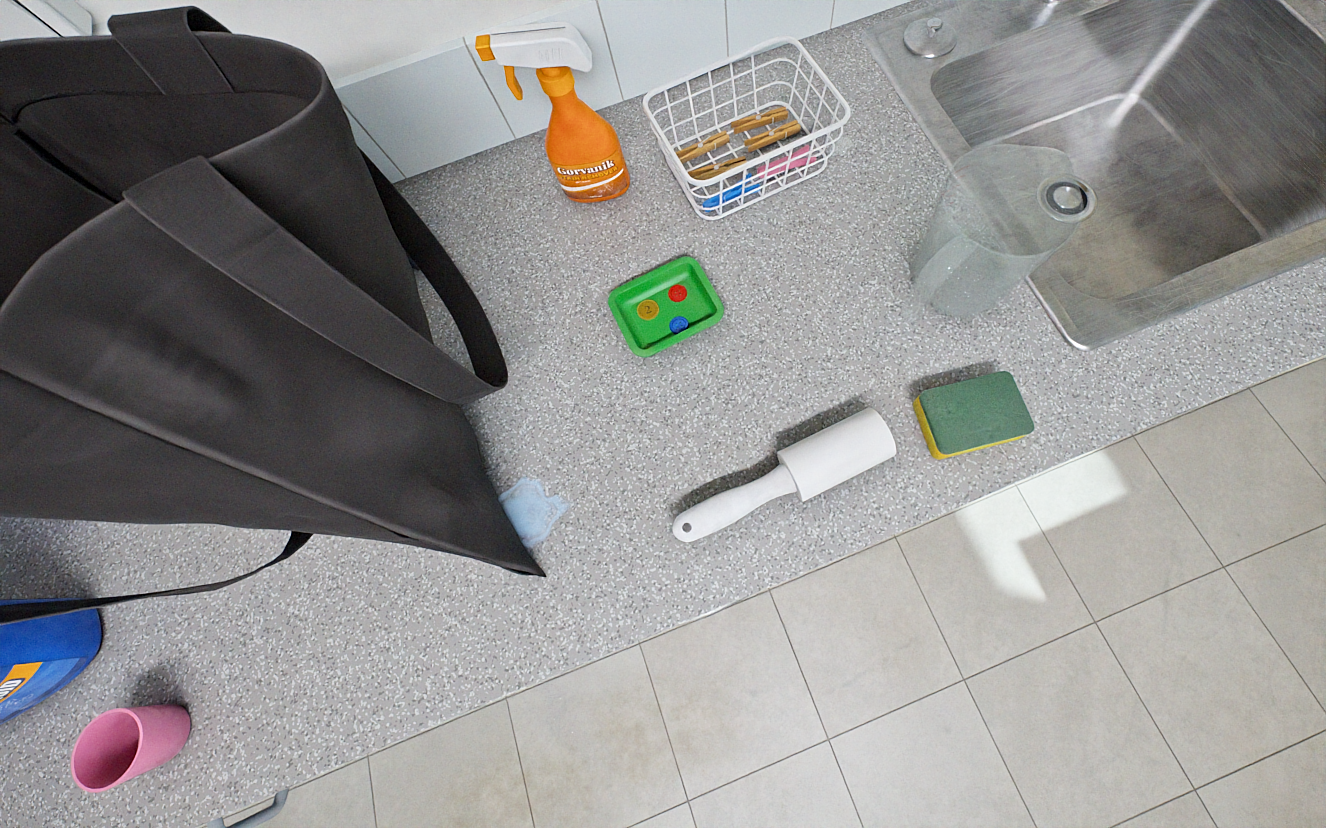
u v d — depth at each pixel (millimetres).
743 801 1241
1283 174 808
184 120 354
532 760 1296
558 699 1336
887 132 723
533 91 708
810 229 681
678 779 1263
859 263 661
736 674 1328
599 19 657
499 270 692
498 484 600
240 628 568
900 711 1279
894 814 1214
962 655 1308
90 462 268
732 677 1326
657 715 1310
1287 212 819
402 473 418
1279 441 1423
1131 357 600
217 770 526
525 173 740
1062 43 804
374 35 597
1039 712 1259
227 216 259
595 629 545
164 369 274
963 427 555
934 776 1232
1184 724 1235
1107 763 1220
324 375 353
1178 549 1353
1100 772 1215
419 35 613
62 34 474
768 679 1320
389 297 394
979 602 1344
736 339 638
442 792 1287
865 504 567
